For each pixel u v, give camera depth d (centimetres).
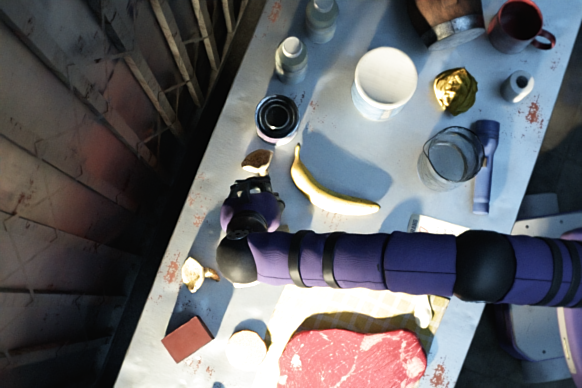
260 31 172.7
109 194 173.6
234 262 131.9
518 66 172.3
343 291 168.1
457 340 167.4
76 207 162.9
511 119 171.3
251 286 168.2
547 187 246.8
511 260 120.1
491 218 169.5
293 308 167.7
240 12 245.4
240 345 166.0
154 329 167.4
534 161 170.6
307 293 168.0
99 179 161.3
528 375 231.6
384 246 123.1
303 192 167.3
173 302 167.9
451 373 166.8
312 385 164.6
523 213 232.3
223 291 168.1
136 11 152.2
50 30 115.1
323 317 167.6
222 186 169.9
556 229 220.4
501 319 227.7
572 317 156.0
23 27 98.9
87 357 227.2
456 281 120.6
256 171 166.6
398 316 167.7
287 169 170.3
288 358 165.1
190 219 169.3
